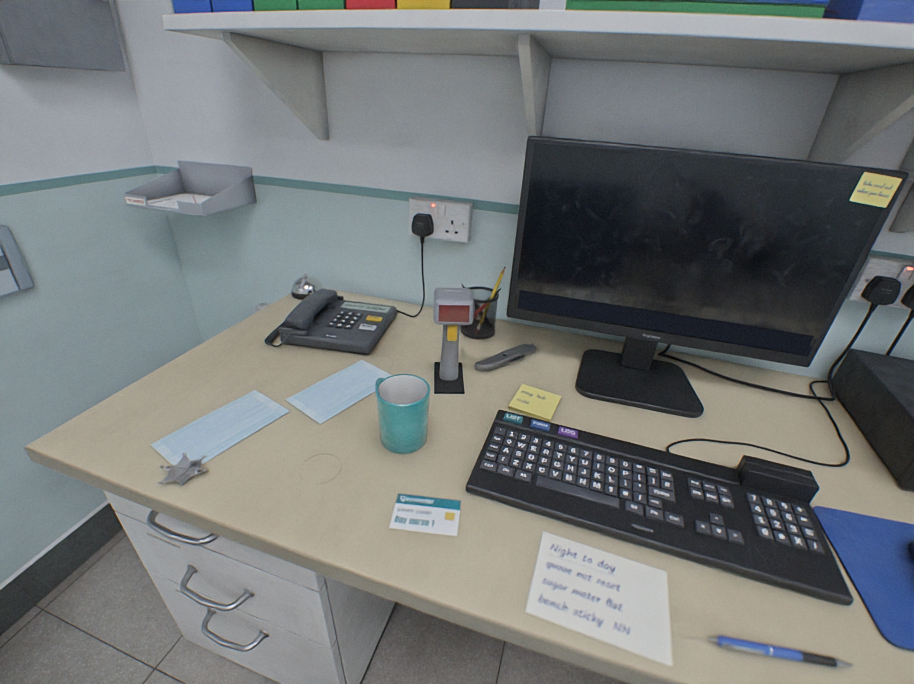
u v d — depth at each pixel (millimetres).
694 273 690
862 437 718
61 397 1049
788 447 686
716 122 754
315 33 651
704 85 734
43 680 923
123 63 983
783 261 646
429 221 948
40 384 998
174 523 689
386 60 871
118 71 1029
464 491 574
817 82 685
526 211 715
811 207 603
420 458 623
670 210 656
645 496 557
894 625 433
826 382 870
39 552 1057
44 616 1042
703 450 671
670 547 496
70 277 1020
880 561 501
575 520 526
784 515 538
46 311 983
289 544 490
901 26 426
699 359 930
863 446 697
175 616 915
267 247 1184
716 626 432
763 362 924
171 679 949
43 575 1070
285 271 1204
